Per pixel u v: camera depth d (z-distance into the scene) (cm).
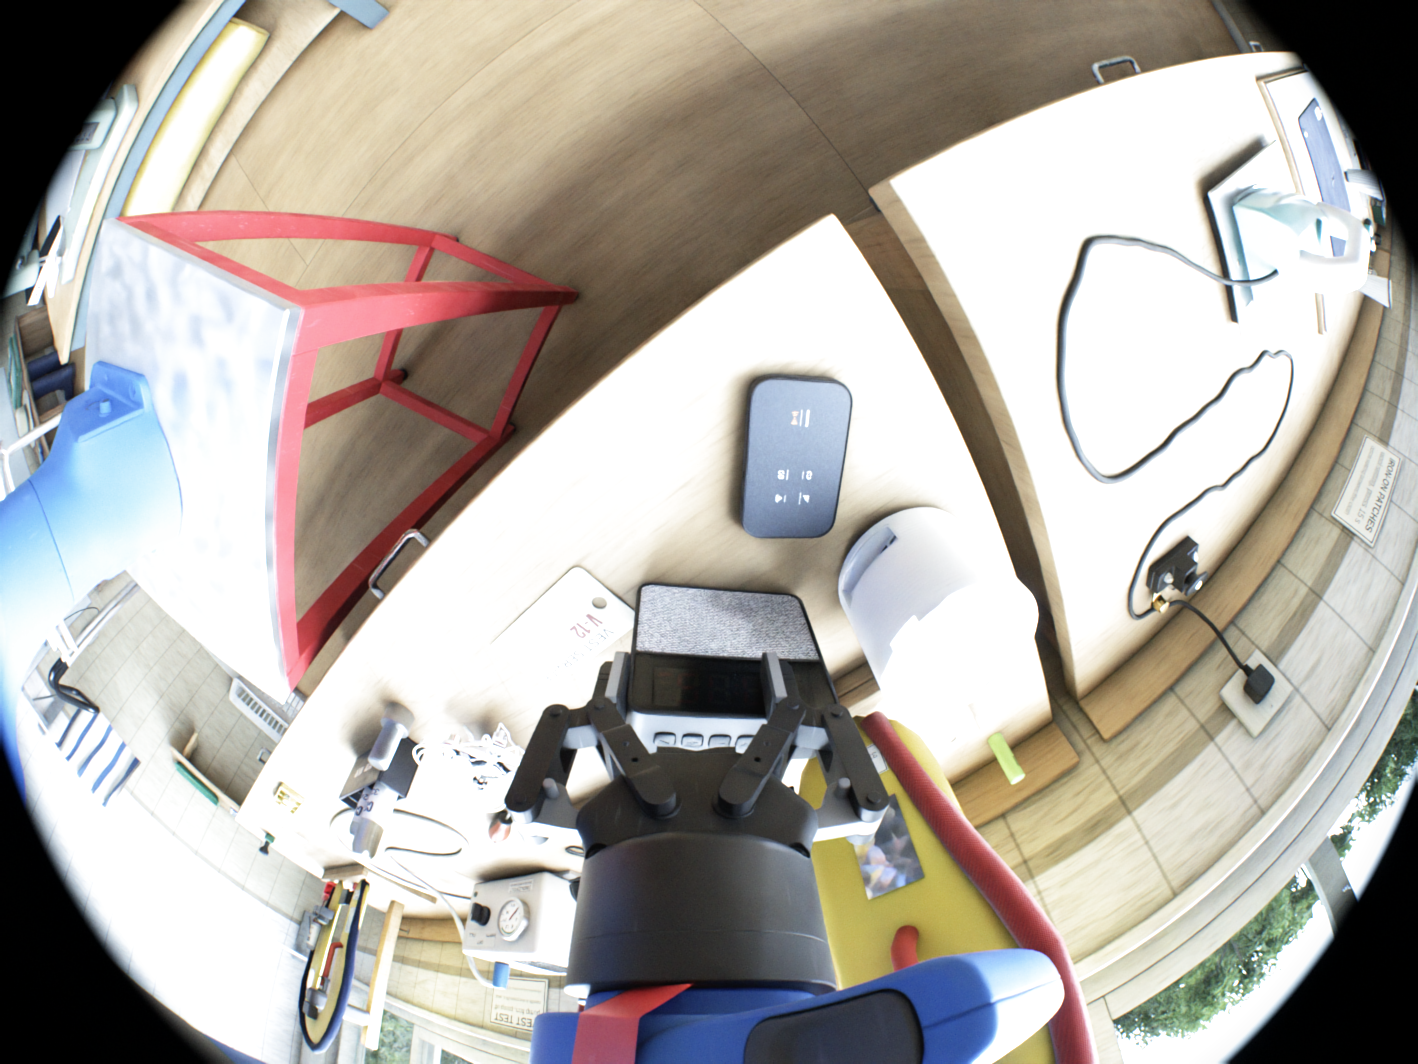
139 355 14.5
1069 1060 5.7
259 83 35.9
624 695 20.8
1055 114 16.3
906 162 85.5
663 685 22.1
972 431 43.7
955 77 71.8
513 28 60.6
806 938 8.2
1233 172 13.5
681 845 10.2
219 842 82.9
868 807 13.6
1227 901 13.5
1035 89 70.1
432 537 123.4
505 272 82.0
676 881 9.1
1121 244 20.1
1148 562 34.3
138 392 15.1
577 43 66.1
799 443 25.2
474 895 53.4
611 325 102.0
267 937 63.6
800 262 21.8
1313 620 21.2
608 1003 5.9
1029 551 47.1
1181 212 18.3
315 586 128.3
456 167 78.4
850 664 35.2
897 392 25.4
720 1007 6.2
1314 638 20.1
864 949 19.7
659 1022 5.2
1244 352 23.7
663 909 8.4
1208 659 33.4
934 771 27.5
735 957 7.2
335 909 56.8
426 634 31.2
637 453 26.1
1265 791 17.1
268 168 62.4
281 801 45.5
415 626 30.8
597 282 96.9
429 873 58.0
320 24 33.1
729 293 22.4
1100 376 25.2
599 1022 5.1
